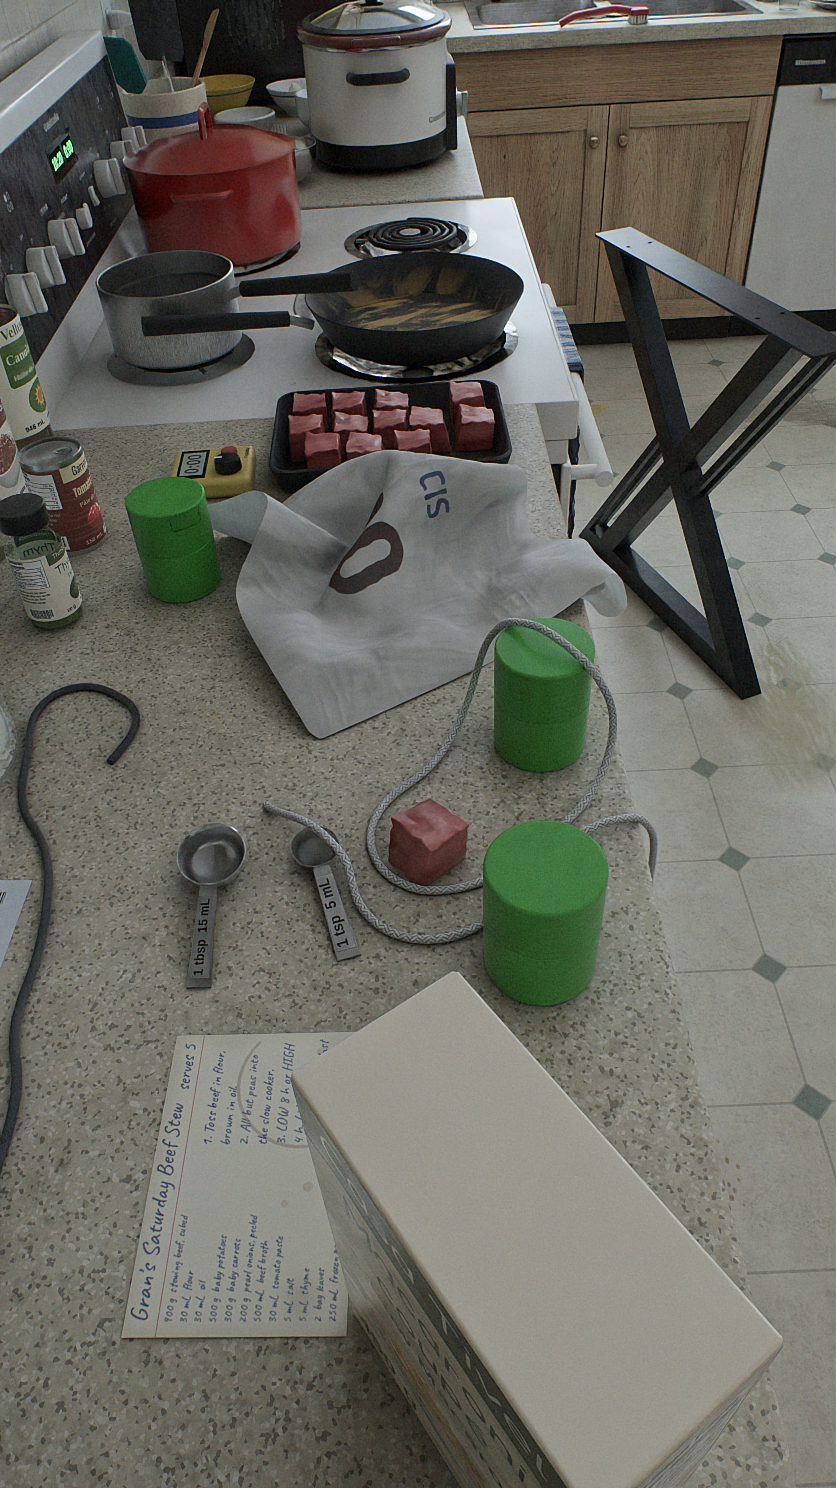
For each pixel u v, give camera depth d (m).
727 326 3.361
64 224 1.175
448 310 1.244
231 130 1.402
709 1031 1.538
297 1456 0.407
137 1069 0.537
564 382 1.124
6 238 1.058
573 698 0.639
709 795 1.889
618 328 3.360
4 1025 0.560
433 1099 0.288
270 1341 0.439
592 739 0.701
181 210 1.363
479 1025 0.304
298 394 1.037
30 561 0.776
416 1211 0.265
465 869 0.624
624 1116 0.504
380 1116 0.285
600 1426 0.228
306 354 1.216
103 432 1.083
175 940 0.596
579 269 3.155
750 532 2.523
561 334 1.497
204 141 1.368
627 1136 0.497
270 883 0.624
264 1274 0.458
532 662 0.633
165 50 1.638
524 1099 0.286
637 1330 0.242
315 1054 0.537
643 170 2.969
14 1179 0.497
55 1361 0.437
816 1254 1.300
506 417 1.059
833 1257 1.296
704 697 2.087
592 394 3.125
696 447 1.960
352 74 1.613
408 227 1.508
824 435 2.865
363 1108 0.287
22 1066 0.541
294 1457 0.407
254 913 0.608
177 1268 0.462
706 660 2.154
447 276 1.278
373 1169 0.274
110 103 1.465
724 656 2.085
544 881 0.508
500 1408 0.248
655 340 2.024
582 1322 0.244
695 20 2.707
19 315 1.059
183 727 0.732
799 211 3.044
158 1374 0.431
